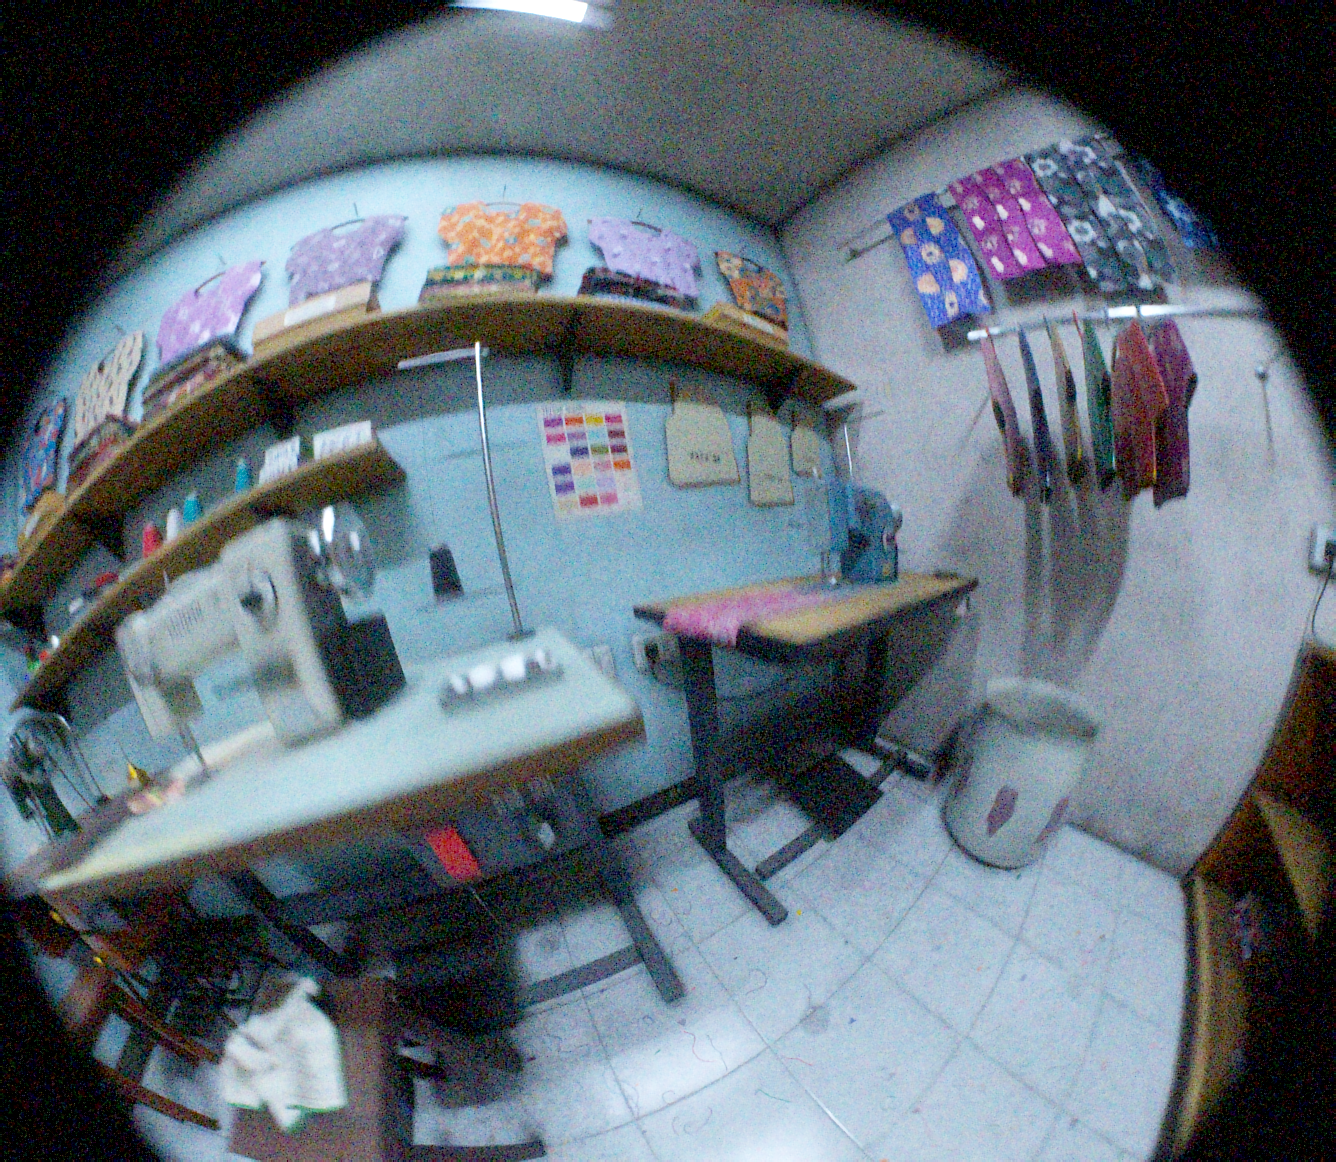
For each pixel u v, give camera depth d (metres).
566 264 0.425
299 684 0.206
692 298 0.592
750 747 0.798
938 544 0.818
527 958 0.594
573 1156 0.161
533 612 0.723
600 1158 0.164
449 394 0.466
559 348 0.520
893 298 0.482
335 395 0.320
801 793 0.877
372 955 0.497
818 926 0.601
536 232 0.313
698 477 0.808
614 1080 0.323
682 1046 0.391
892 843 0.762
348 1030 0.121
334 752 0.199
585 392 0.610
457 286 0.260
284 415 0.247
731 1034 0.403
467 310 0.302
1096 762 0.430
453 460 0.529
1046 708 0.565
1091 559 0.375
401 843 0.668
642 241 0.432
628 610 0.838
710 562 0.916
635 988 0.526
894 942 0.494
